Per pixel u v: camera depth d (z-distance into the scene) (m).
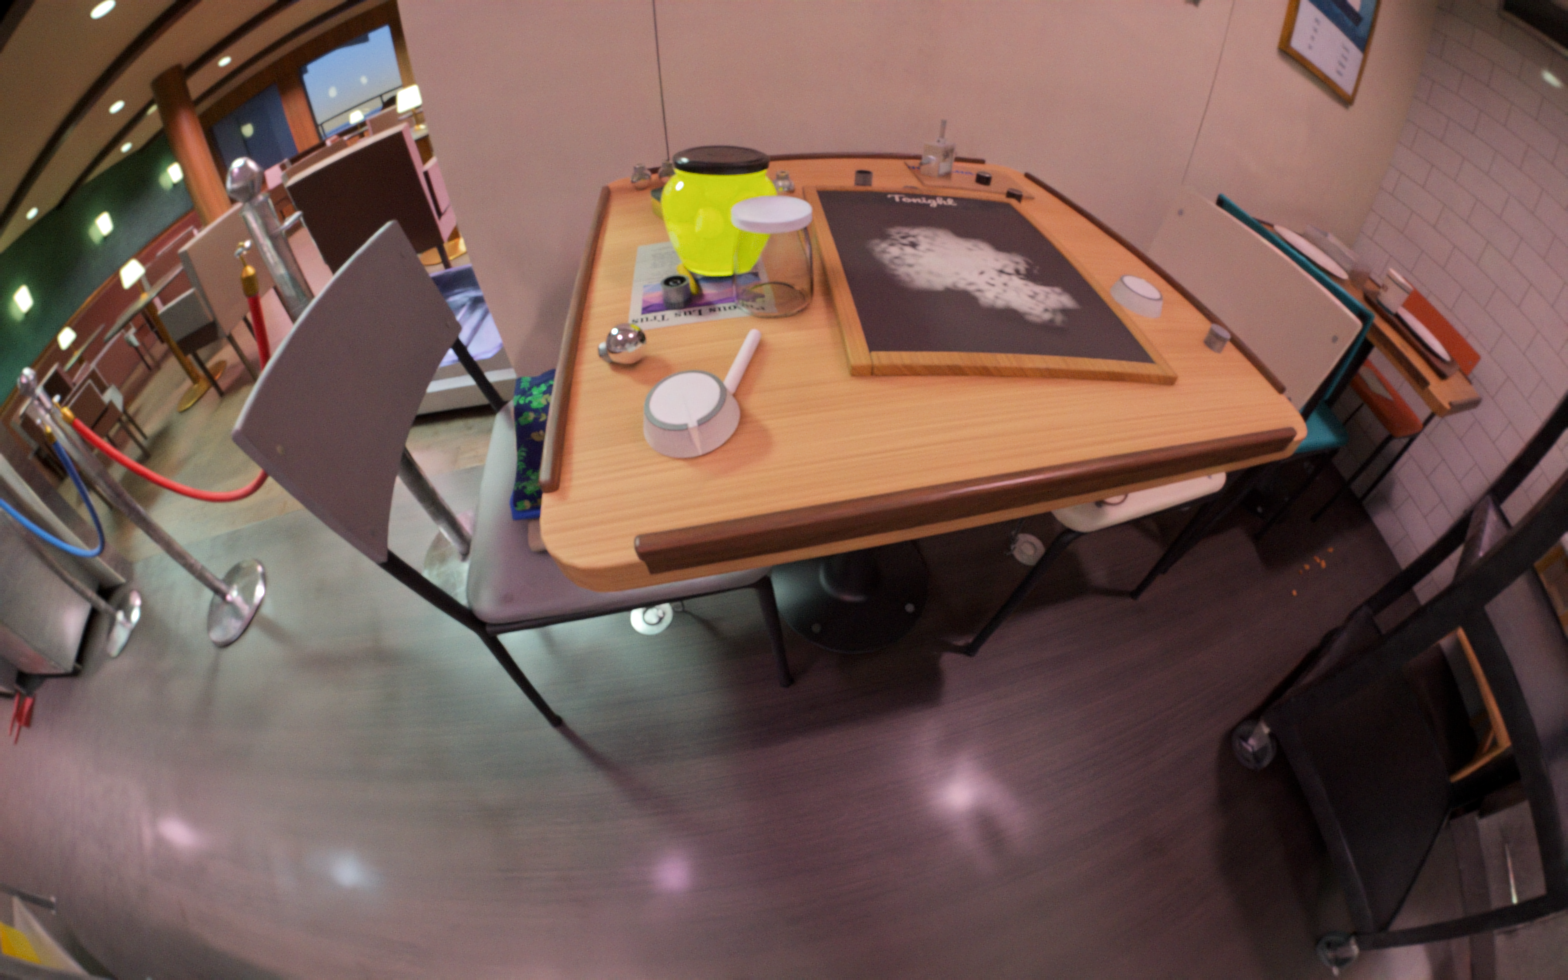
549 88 0.586
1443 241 0.634
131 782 0.554
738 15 0.563
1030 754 0.875
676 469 0.310
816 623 1.029
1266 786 0.764
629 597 0.574
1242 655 0.962
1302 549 1.145
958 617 1.054
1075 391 0.364
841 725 0.922
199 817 0.598
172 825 0.548
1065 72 0.680
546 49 0.532
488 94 0.558
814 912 0.717
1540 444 0.271
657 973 0.639
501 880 0.709
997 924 0.686
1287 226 0.987
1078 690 0.947
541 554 0.597
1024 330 0.395
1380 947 0.321
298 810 0.700
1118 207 0.944
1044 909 0.694
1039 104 0.739
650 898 0.721
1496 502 0.403
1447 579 0.862
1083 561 1.134
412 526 1.175
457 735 0.868
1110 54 0.640
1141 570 1.116
